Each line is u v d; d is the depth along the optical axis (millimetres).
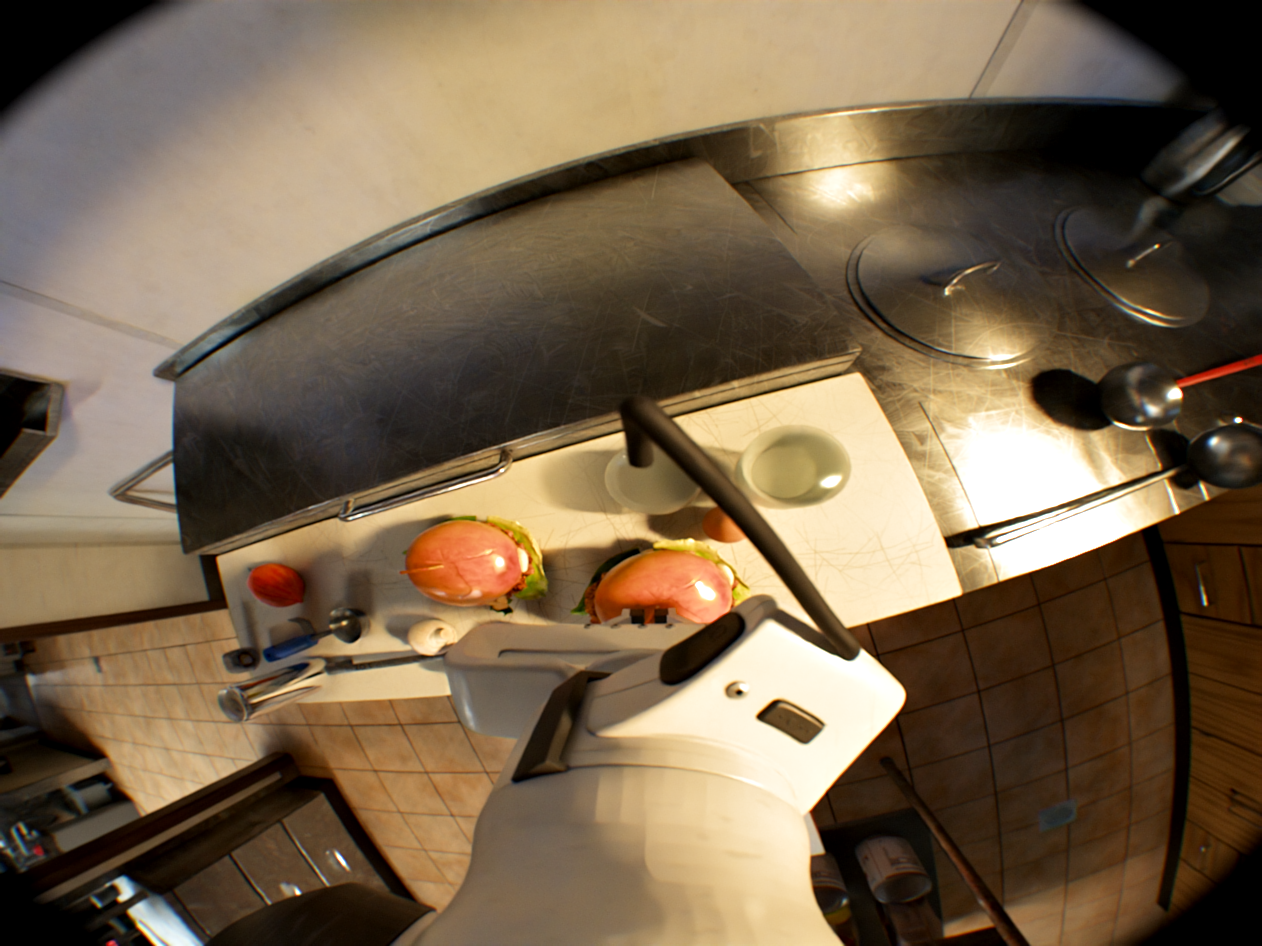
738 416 381
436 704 1378
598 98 281
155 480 856
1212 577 685
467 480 355
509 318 374
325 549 456
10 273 214
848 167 399
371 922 65
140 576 1287
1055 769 915
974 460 344
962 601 1090
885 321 370
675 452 71
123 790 1865
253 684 335
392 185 337
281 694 351
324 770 1455
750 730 91
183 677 1704
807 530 358
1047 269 339
